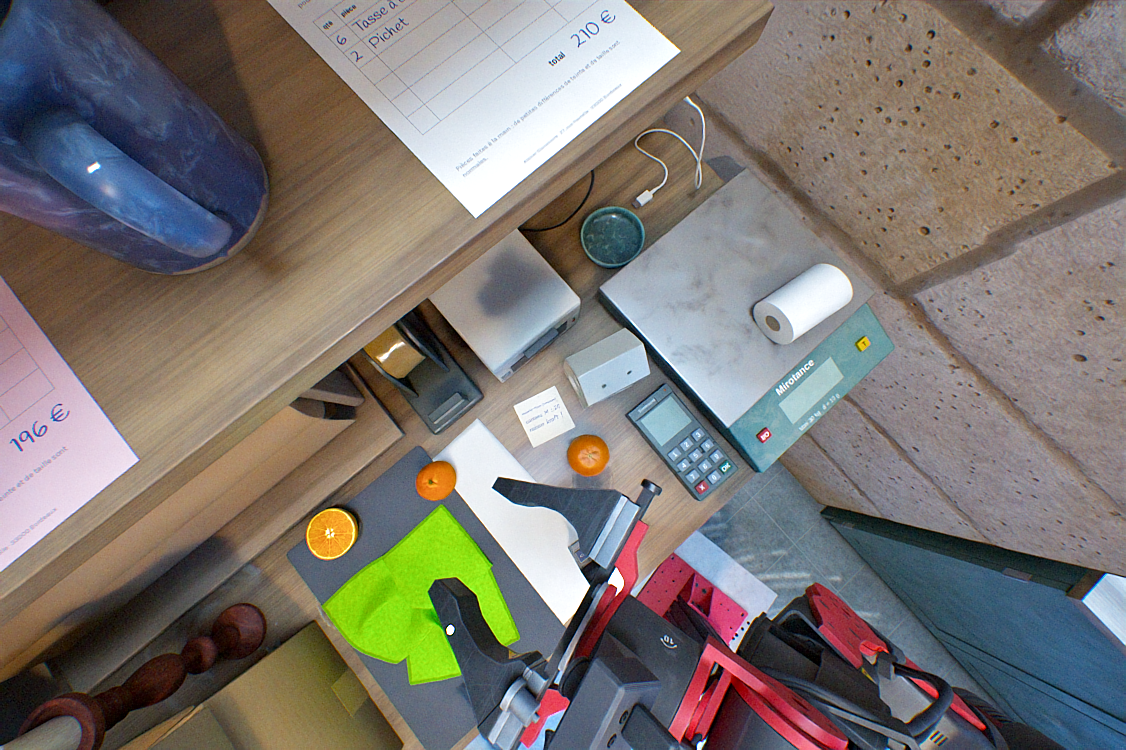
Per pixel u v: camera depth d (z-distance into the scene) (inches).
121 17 9.01
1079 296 19.48
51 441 7.52
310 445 23.08
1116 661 31.42
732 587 41.48
